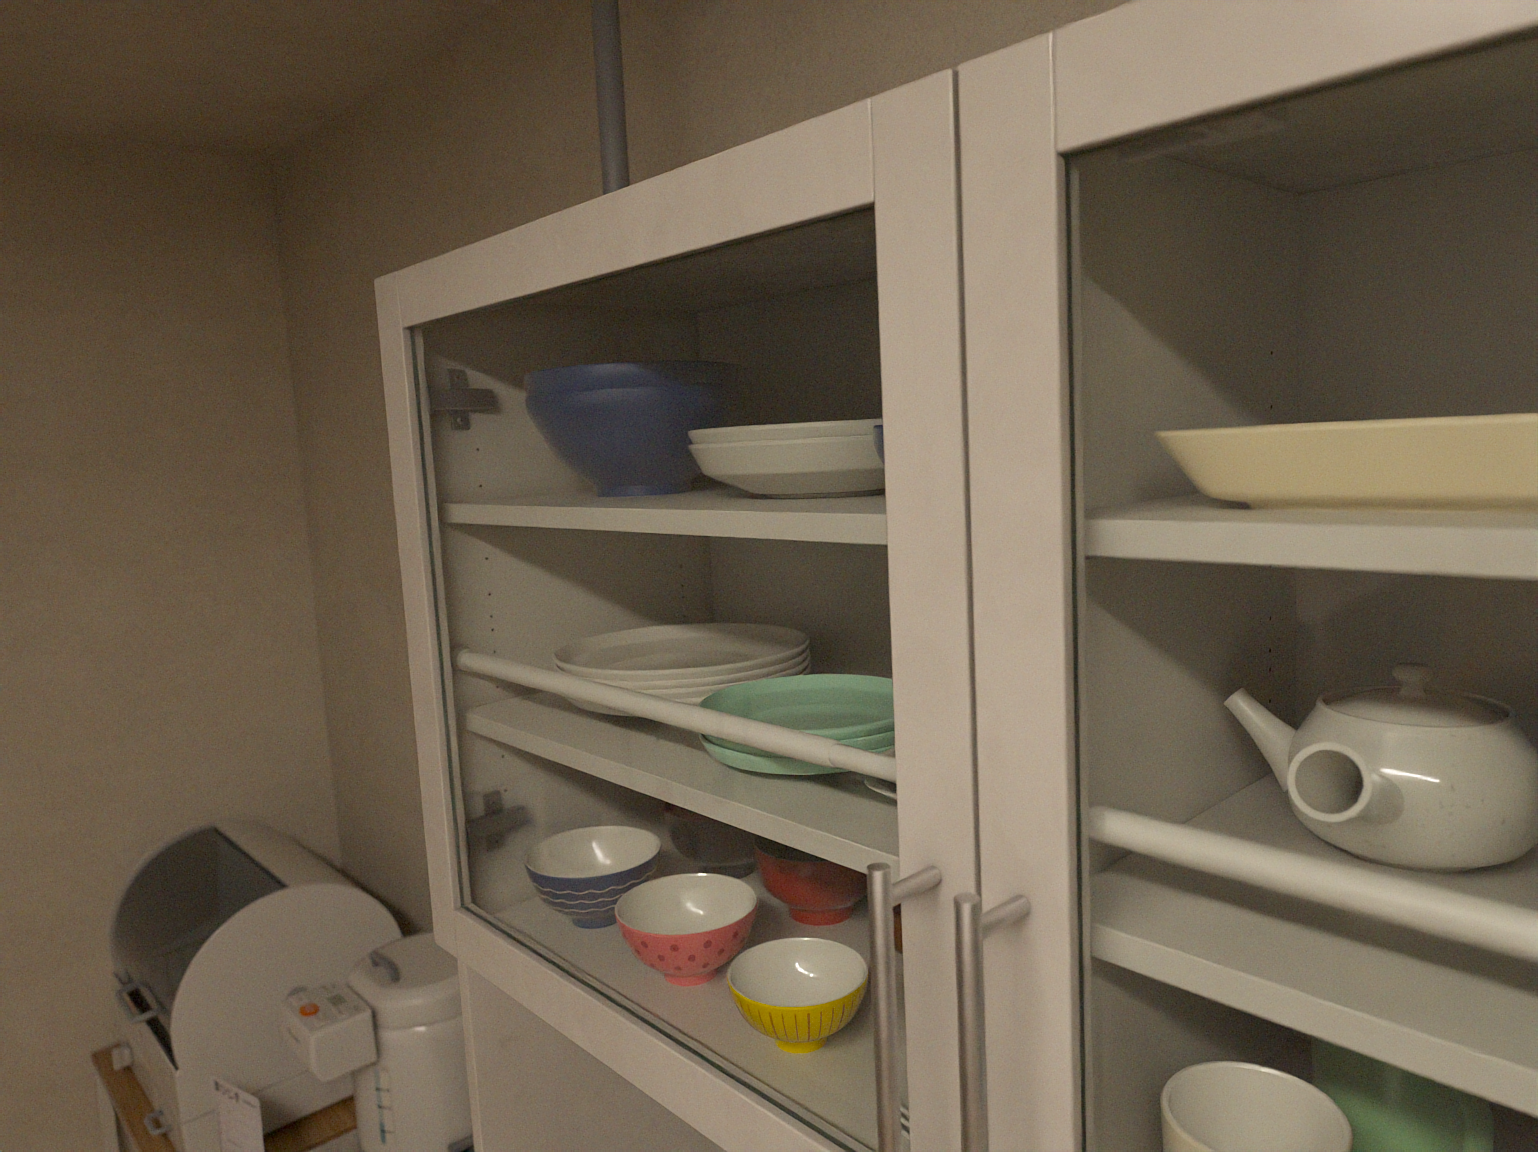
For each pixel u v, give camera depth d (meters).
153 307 1.827
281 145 1.843
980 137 0.428
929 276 0.455
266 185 1.939
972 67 0.427
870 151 0.471
